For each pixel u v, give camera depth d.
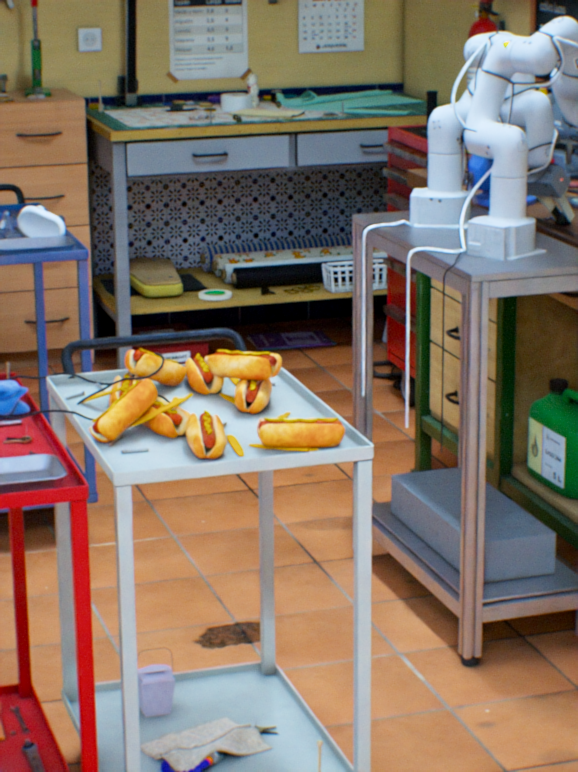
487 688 4.132
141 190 7.068
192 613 4.556
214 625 4.484
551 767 3.770
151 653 4.329
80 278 4.805
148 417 3.315
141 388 3.318
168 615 4.545
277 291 6.757
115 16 6.879
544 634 4.413
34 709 3.762
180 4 6.938
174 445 3.270
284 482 5.498
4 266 6.589
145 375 3.536
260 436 3.217
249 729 3.629
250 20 7.034
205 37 6.998
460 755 3.825
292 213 7.270
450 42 6.774
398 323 6.132
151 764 3.530
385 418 6.115
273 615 3.878
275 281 6.802
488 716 3.997
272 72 7.111
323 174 7.267
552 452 4.763
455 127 4.446
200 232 7.179
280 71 7.120
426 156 5.731
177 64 6.993
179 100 7.018
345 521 5.174
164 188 7.092
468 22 6.599
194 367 3.607
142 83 6.973
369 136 6.552
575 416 4.746
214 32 7.003
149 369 3.528
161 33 6.946
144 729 3.672
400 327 6.118
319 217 7.308
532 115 4.284
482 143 4.160
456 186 4.488
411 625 4.473
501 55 4.172
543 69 4.109
